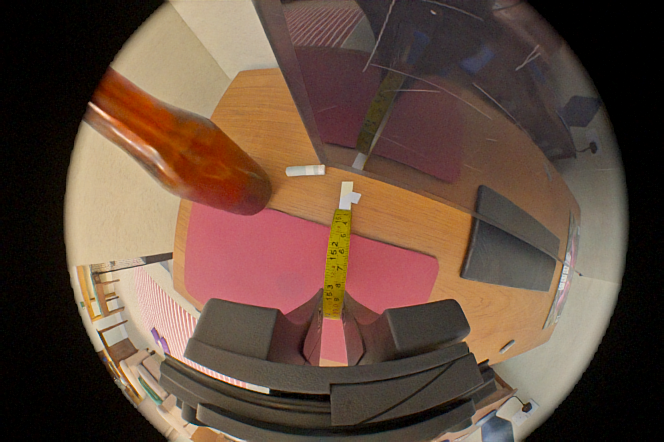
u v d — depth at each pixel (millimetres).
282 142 190
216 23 82
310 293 183
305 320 62
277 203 188
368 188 189
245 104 191
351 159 100
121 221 102
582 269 84
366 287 183
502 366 402
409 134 55
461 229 189
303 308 82
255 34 129
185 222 187
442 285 187
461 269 184
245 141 190
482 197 81
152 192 164
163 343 627
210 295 182
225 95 192
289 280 183
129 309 674
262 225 184
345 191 185
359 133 67
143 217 151
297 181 189
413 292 183
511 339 184
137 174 122
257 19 100
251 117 191
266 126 190
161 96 109
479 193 78
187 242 183
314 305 88
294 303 183
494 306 186
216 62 175
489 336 185
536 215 62
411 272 184
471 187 76
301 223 185
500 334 185
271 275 183
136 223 136
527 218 73
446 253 188
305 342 50
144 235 157
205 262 183
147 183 148
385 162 89
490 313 186
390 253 184
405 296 183
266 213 185
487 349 184
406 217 189
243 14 84
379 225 188
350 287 183
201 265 183
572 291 212
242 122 191
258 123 191
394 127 54
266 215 185
